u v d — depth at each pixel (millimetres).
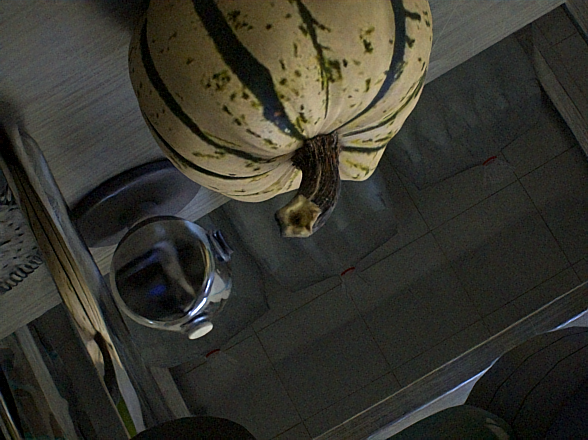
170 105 364
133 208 522
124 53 416
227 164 370
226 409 2481
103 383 360
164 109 365
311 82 352
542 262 2404
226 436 84
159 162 507
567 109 2391
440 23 527
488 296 2414
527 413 50
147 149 494
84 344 364
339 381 2442
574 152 2439
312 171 378
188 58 351
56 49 391
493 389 57
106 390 359
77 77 414
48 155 455
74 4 373
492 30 564
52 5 367
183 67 352
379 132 399
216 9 350
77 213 508
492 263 2426
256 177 384
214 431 85
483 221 2449
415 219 2481
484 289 2418
